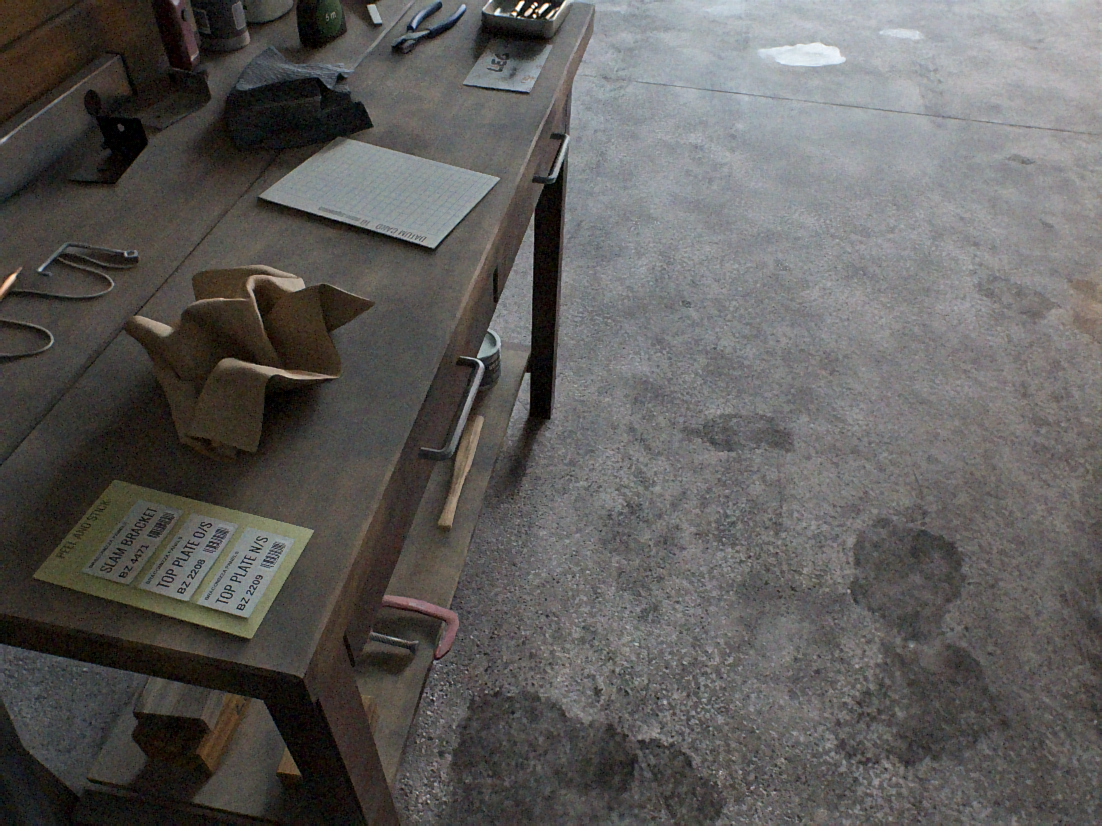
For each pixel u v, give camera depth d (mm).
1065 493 1741
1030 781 1308
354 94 1014
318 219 812
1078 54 3501
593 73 3193
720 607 1515
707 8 3746
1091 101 3164
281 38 1131
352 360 666
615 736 1337
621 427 1836
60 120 873
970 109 3076
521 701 1374
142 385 637
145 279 734
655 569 1570
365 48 1116
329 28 1109
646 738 1336
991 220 2517
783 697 1395
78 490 562
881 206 2554
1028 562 1611
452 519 1347
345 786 712
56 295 710
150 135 923
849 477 1753
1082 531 1670
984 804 1280
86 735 1309
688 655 1444
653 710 1370
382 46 1123
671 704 1379
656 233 2402
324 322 652
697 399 1908
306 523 549
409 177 869
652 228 2420
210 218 807
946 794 1289
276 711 614
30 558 522
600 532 1628
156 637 486
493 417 1567
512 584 1535
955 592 1556
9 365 648
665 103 3024
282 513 554
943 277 2292
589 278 2232
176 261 755
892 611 1522
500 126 967
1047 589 1568
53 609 497
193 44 1004
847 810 1267
